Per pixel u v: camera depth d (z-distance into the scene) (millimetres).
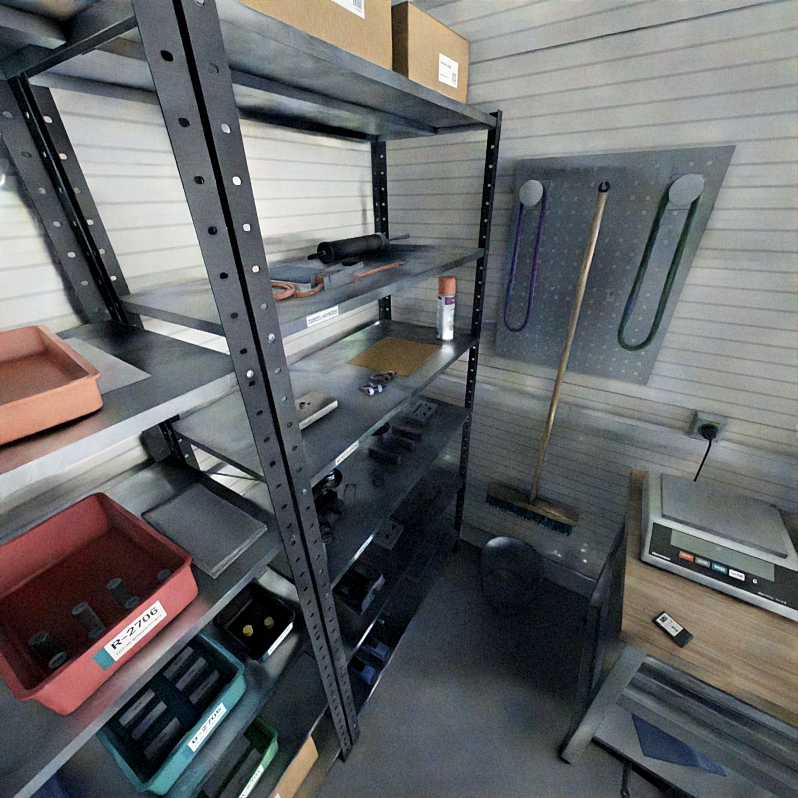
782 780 813
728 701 796
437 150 1258
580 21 939
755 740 804
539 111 1064
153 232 833
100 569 631
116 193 758
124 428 397
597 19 921
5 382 476
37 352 561
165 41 341
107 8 378
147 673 500
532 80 1041
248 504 761
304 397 927
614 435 1371
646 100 939
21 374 497
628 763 1232
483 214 1204
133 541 677
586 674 1380
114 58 478
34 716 455
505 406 1567
